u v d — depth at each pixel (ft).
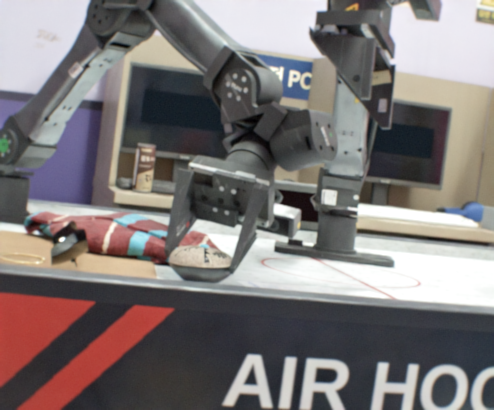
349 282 4.540
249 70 4.222
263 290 3.540
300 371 3.524
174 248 4.017
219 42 4.323
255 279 4.274
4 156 4.999
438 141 11.298
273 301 3.474
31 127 4.930
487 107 11.908
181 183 4.016
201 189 4.071
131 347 3.369
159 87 10.476
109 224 4.391
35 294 3.274
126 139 10.452
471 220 11.332
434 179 11.335
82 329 3.322
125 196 9.227
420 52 11.730
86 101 10.847
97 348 3.341
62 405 3.333
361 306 3.555
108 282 3.330
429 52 11.757
